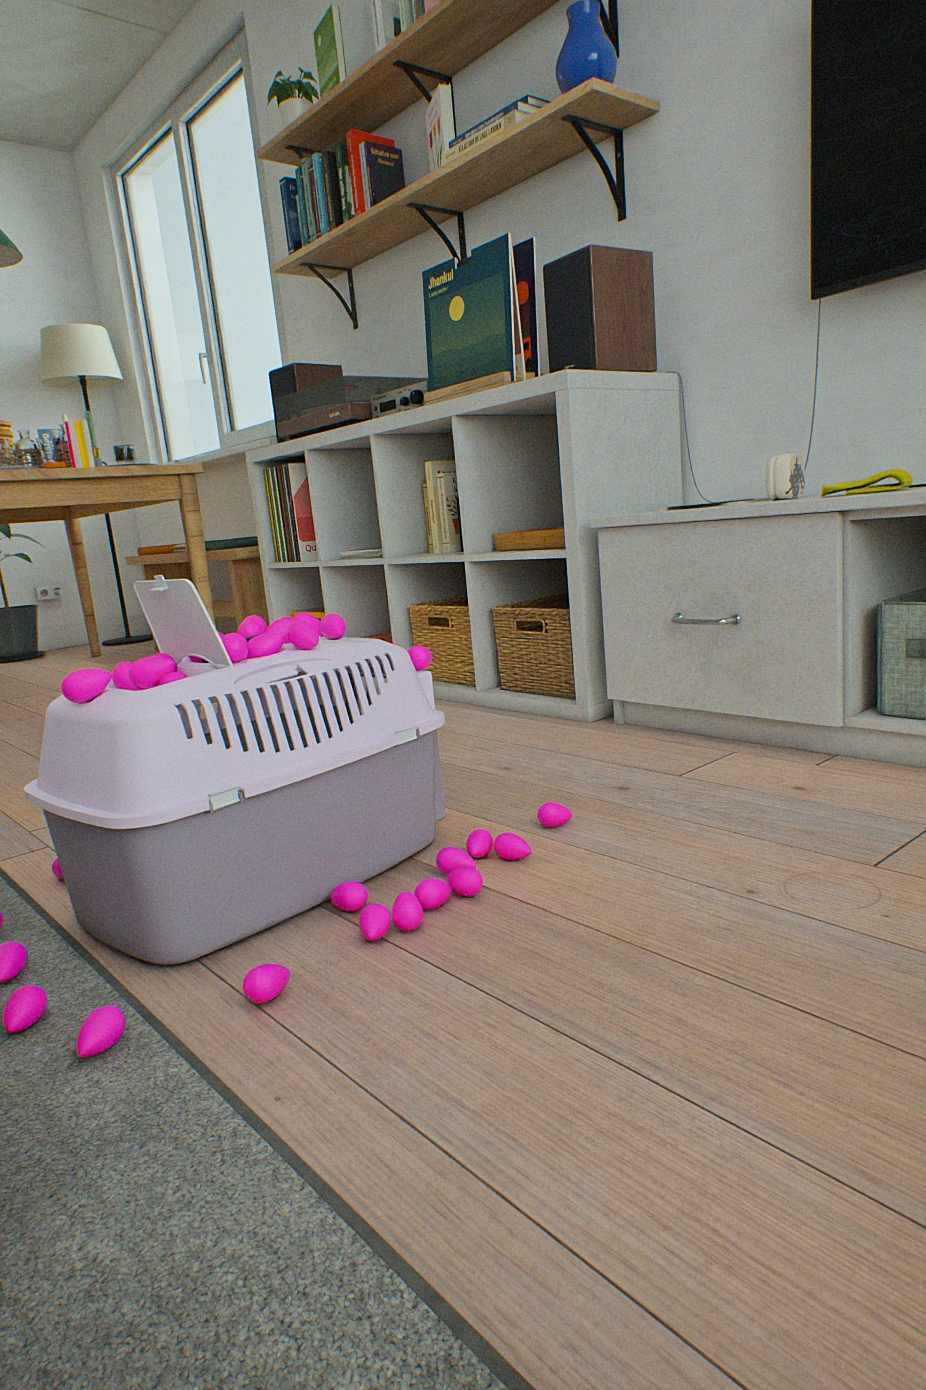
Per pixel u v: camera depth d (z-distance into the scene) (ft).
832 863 3.761
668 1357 1.691
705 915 3.405
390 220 8.311
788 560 5.097
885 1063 2.462
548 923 3.461
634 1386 1.644
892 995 2.776
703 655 5.672
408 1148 2.304
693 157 6.451
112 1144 2.408
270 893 3.575
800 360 6.145
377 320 9.579
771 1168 2.124
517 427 7.456
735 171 6.234
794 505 4.962
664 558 5.750
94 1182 2.272
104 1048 2.813
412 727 4.039
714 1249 1.916
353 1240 2.005
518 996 2.965
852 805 4.403
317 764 3.598
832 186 5.507
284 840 3.584
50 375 13.926
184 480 9.864
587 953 3.203
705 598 5.574
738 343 6.466
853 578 4.941
